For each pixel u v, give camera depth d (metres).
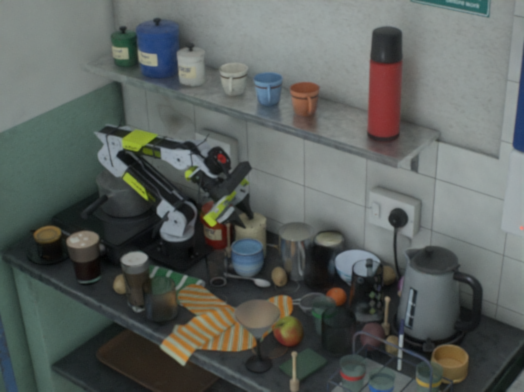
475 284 2.084
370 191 2.322
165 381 2.718
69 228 2.623
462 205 2.202
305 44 2.318
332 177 2.434
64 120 2.700
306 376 2.109
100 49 2.733
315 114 2.266
